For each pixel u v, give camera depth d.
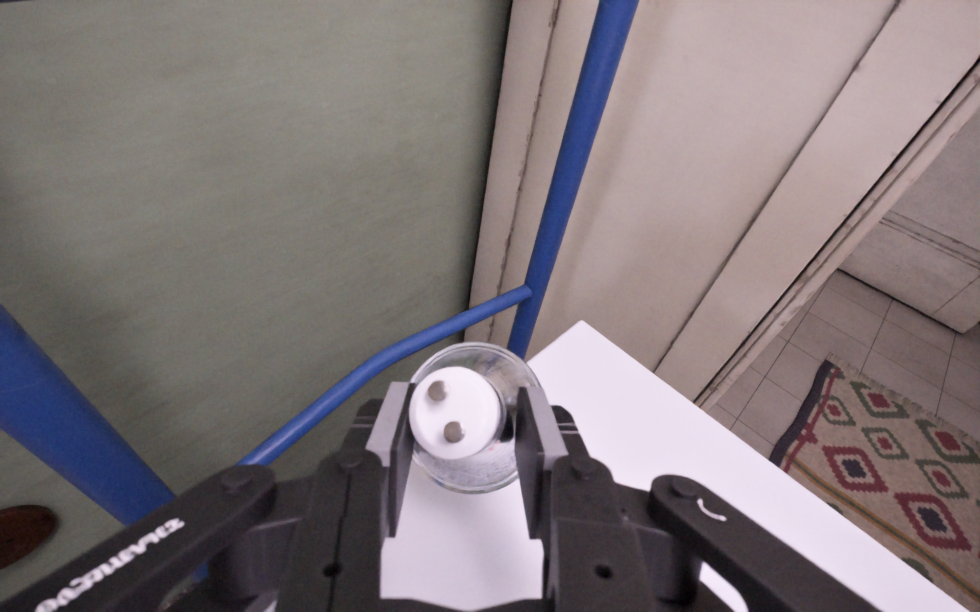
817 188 0.361
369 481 0.084
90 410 0.192
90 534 0.497
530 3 0.462
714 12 0.362
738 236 0.427
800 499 0.214
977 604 0.938
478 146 0.591
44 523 0.434
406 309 0.689
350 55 0.396
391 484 0.098
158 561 0.064
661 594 0.086
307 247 0.484
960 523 1.059
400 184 0.529
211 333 0.459
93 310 0.364
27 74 0.263
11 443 0.378
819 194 0.362
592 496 0.084
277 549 0.081
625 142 0.464
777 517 0.207
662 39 0.397
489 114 0.570
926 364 1.425
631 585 0.060
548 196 0.401
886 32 0.296
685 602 0.086
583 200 0.533
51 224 0.312
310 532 0.065
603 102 0.335
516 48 0.497
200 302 0.430
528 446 0.112
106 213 0.332
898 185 0.333
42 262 0.321
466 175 0.607
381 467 0.089
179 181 0.355
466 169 0.600
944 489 1.116
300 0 0.343
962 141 1.344
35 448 0.180
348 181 0.473
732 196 0.415
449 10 0.441
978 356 1.486
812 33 0.326
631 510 0.089
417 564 0.174
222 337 0.472
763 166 0.386
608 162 0.488
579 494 0.085
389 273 0.610
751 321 0.449
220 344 0.475
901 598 0.190
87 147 0.302
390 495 0.099
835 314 1.533
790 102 0.353
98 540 0.510
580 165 0.370
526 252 0.643
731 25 0.358
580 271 0.587
